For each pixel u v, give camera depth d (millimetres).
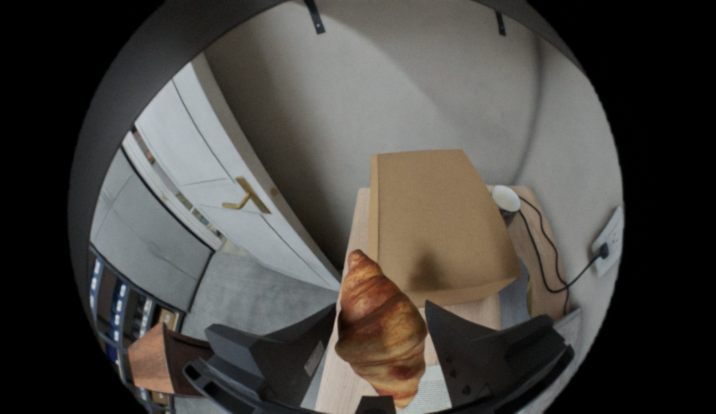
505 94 239
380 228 248
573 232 140
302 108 418
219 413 476
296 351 61
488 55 183
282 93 384
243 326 1141
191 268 1437
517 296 169
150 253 933
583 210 103
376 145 479
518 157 356
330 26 231
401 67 291
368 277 112
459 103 318
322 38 258
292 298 1250
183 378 314
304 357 65
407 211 254
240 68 313
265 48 273
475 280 161
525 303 153
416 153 345
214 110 243
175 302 1114
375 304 96
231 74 325
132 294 744
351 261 123
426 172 299
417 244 216
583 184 96
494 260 165
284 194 728
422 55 253
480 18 107
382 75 318
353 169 564
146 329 630
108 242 406
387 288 103
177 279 1219
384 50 266
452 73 264
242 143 332
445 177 279
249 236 822
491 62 194
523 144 316
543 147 235
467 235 200
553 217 227
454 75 266
